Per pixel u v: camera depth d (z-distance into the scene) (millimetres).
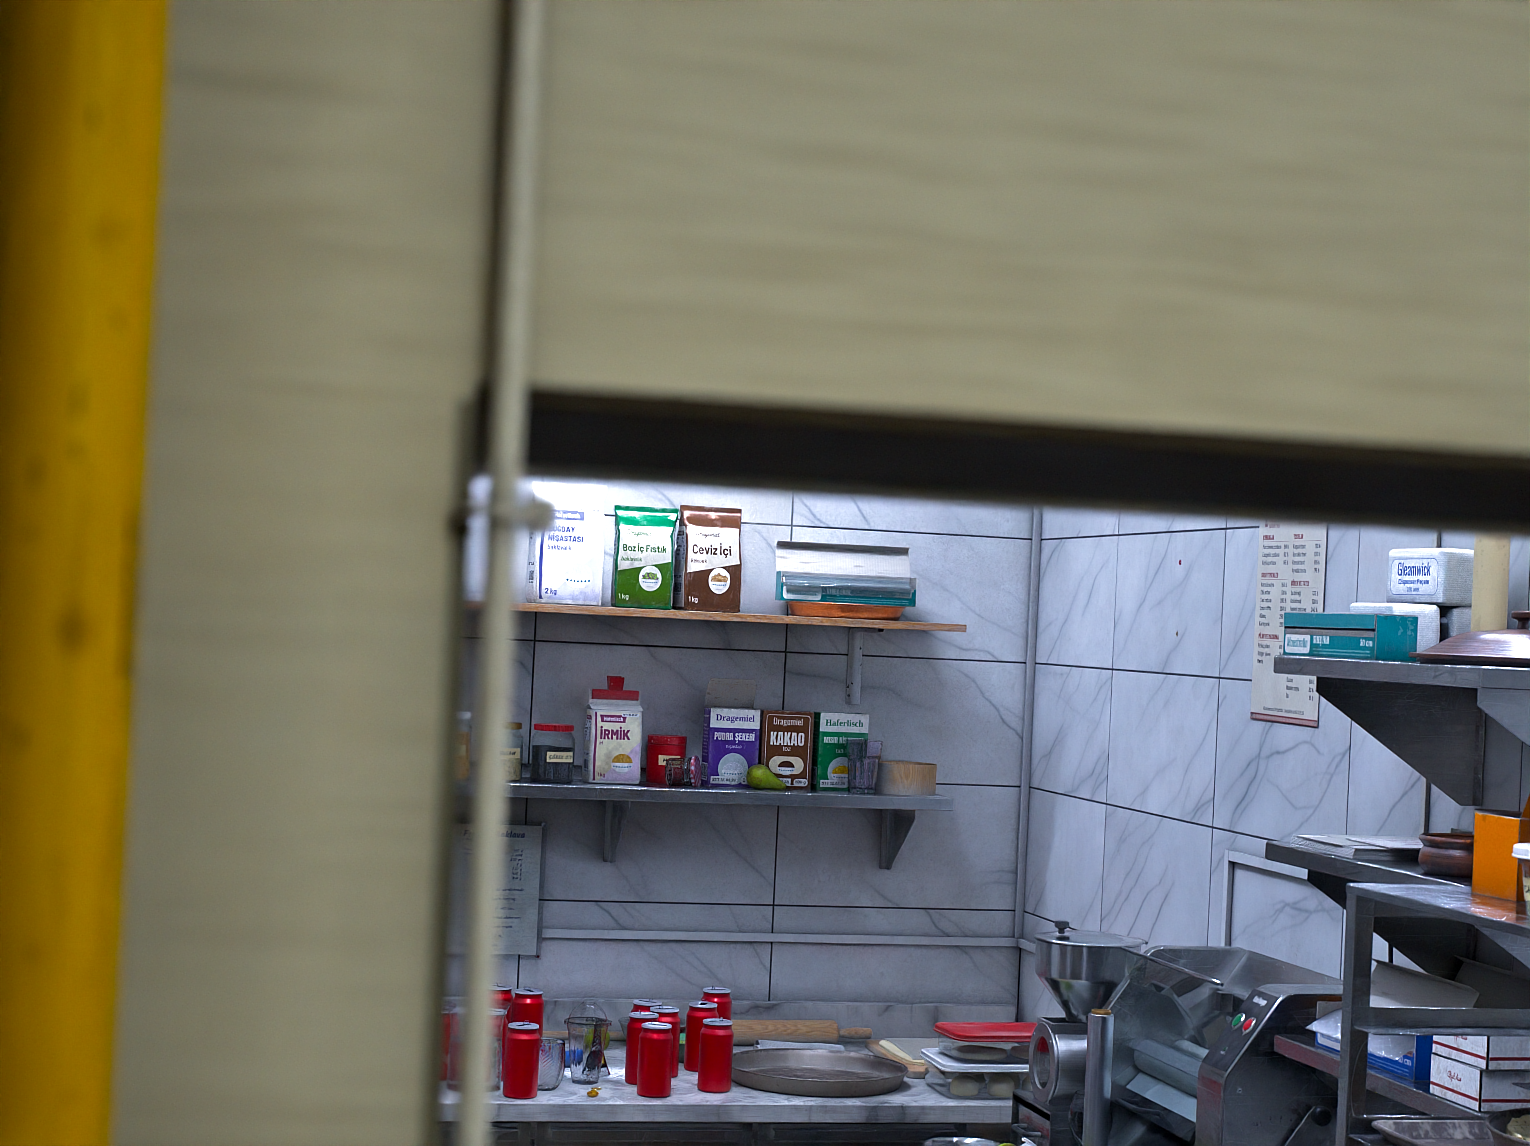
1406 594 4208
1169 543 5579
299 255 461
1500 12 515
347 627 463
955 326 489
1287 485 593
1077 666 6094
